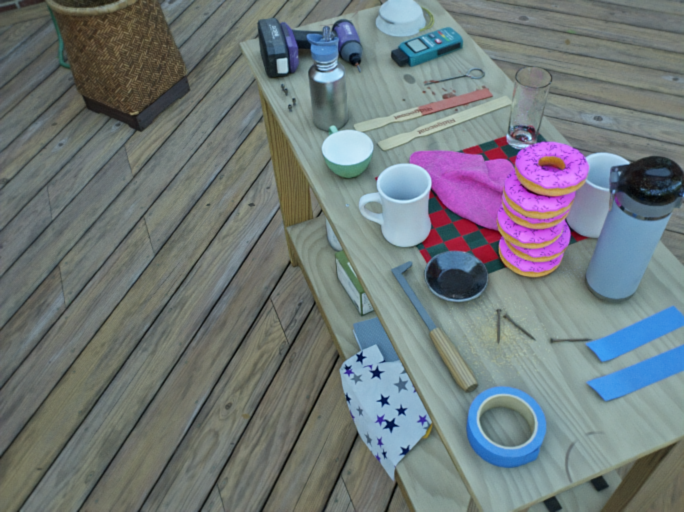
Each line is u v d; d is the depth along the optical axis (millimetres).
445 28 1545
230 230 2302
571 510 1462
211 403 1893
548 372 1009
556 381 999
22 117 2757
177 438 1831
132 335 2051
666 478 1265
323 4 3179
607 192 1075
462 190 1243
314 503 1700
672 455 1143
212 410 1879
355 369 1653
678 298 1080
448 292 1102
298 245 1980
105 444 1831
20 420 1890
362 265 1156
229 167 2502
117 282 2185
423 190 1138
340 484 1728
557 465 919
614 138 2491
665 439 934
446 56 1524
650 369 1002
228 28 3093
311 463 1767
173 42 2606
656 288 1094
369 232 1203
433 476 1525
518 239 1045
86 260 2251
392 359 1673
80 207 2412
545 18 3009
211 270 2196
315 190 1281
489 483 908
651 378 993
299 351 1984
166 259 2236
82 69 2524
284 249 2237
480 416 967
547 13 3033
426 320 1060
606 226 988
